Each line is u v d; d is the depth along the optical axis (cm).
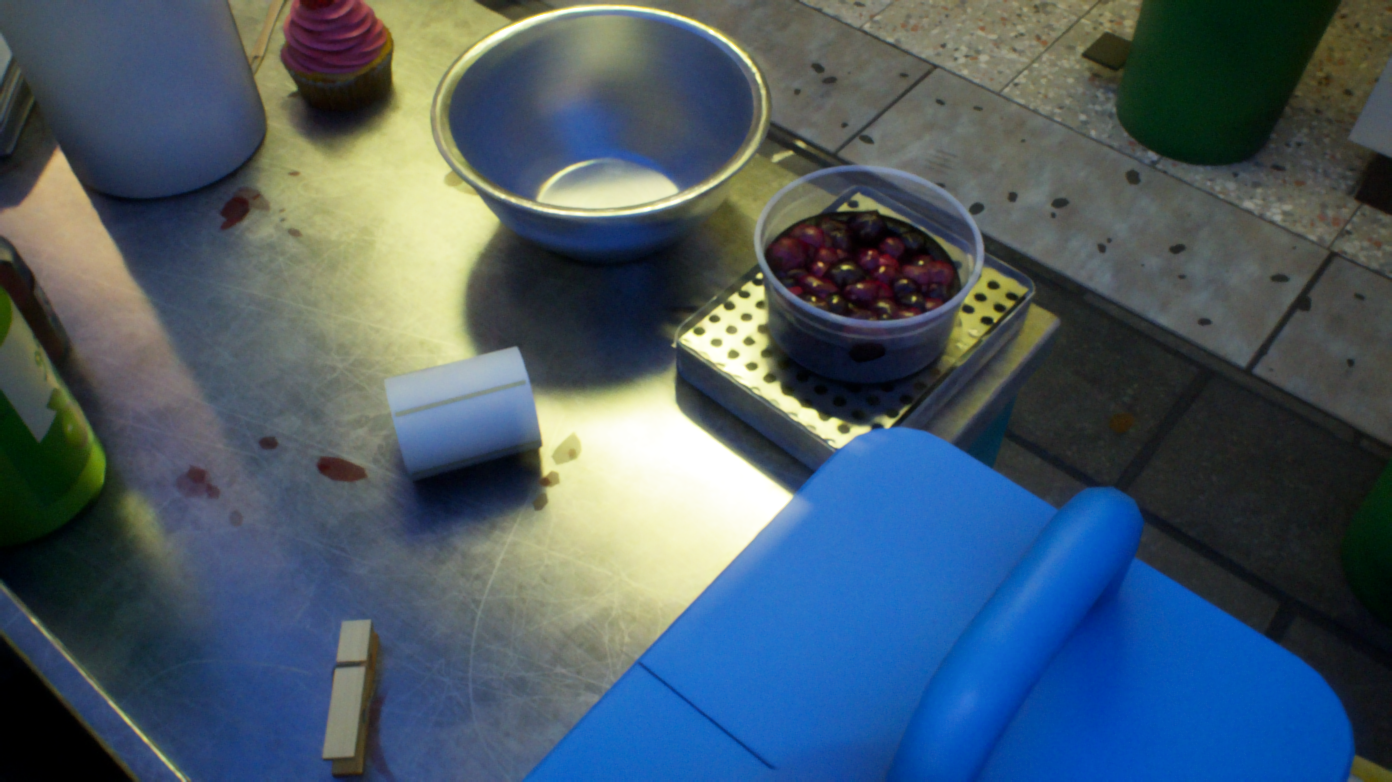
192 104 65.1
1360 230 193.5
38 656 41.5
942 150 205.6
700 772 28.1
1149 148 205.4
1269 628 149.8
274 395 59.5
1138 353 177.4
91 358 61.0
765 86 62.9
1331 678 145.4
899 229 60.2
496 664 50.6
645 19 67.1
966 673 24.6
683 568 53.5
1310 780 28.0
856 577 31.4
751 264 65.2
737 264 65.2
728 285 64.2
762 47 223.7
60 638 51.3
